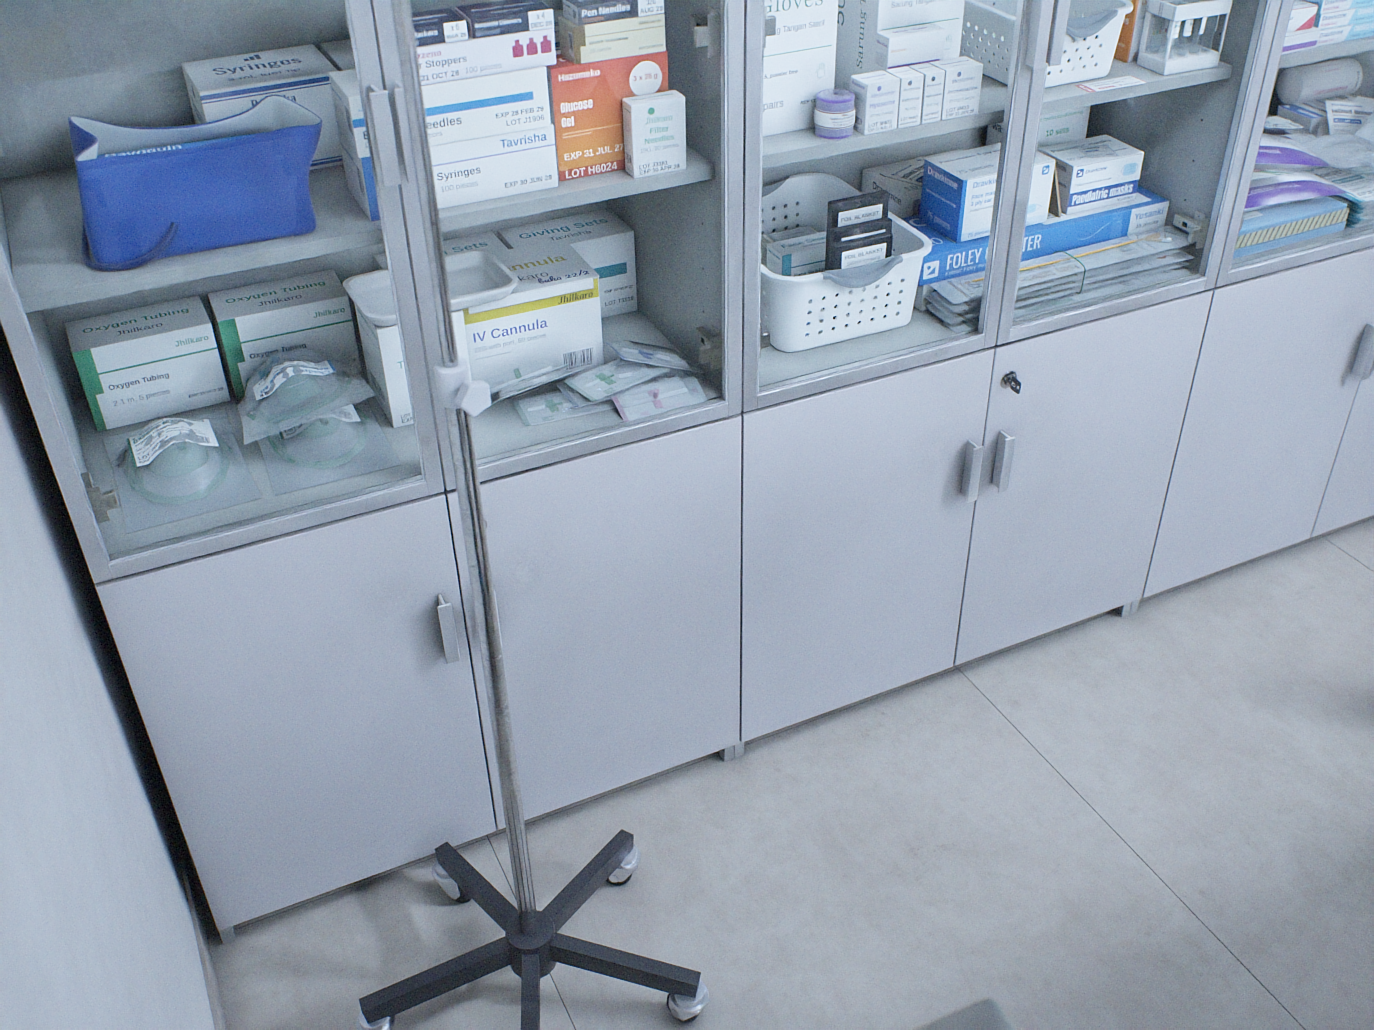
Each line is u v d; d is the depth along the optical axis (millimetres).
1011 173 1810
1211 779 2192
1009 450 2065
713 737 2161
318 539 1638
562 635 1899
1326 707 2325
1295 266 2188
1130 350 2107
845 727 2304
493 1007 1866
